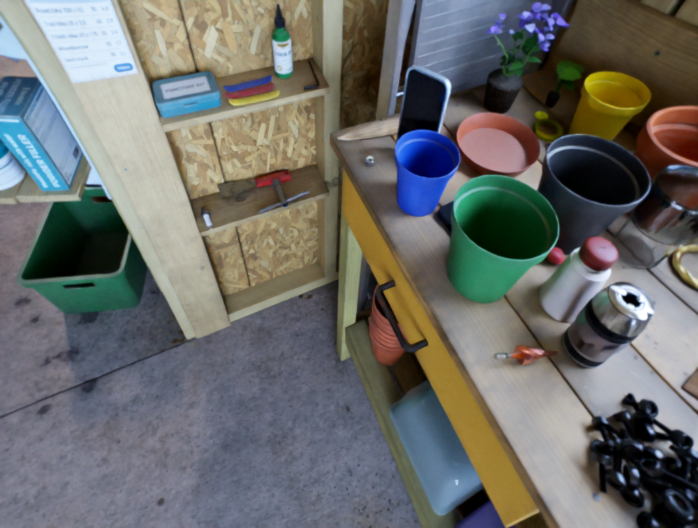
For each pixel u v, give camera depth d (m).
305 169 1.236
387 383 1.166
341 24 0.914
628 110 0.699
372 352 1.216
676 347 0.558
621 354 0.547
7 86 0.979
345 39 1.027
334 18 0.898
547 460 0.470
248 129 1.076
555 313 0.565
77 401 1.328
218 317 1.422
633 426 0.497
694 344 0.562
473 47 0.816
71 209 1.590
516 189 0.561
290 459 1.251
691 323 0.579
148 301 1.534
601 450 0.469
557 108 0.850
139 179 0.942
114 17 0.712
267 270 1.508
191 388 1.359
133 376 1.376
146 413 1.312
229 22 0.887
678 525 0.444
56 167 1.029
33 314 1.490
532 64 0.955
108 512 1.170
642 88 0.738
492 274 0.514
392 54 0.738
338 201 1.419
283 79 0.960
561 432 0.488
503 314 0.572
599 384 0.523
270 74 0.969
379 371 1.185
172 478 1.214
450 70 0.824
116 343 1.438
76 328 1.465
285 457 1.253
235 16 0.884
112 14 0.709
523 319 0.570
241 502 1.186
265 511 1.175
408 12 0.684
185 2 0.830
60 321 1.478
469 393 0.566
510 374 0.524
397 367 1.194
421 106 0.669
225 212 1.125
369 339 1.239
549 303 0.567
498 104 0.814
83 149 1.098
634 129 0.798
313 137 1.184
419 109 0.674
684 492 0.442
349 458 1.259
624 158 0.600
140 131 0.870
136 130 0.865
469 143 0.776
